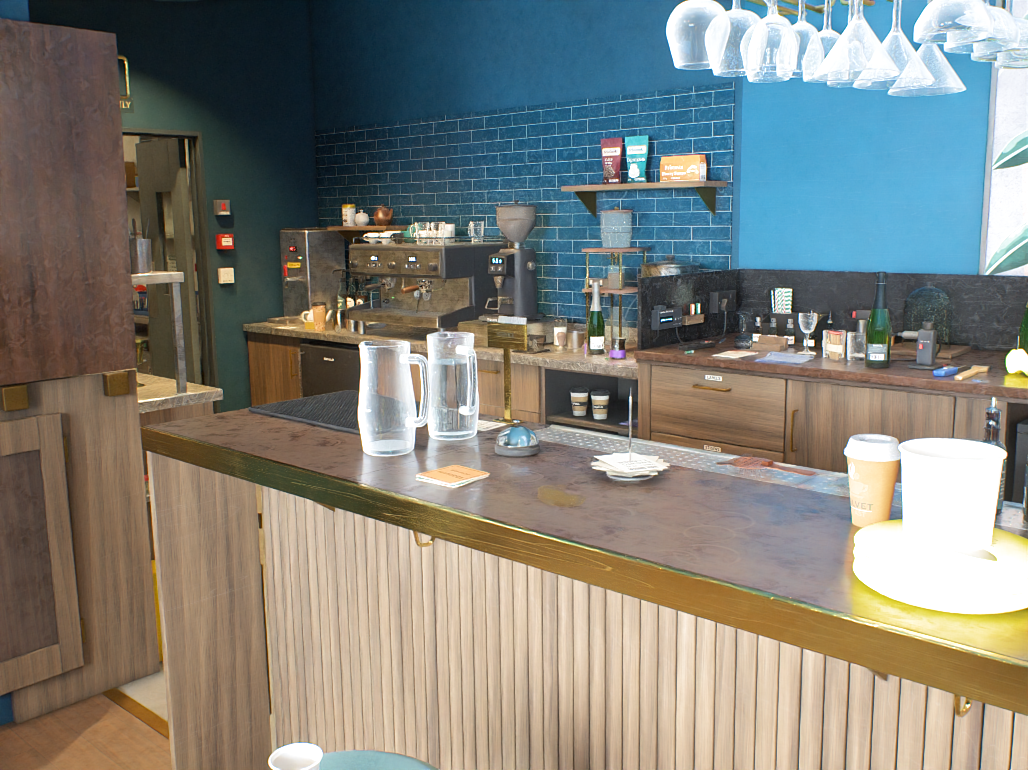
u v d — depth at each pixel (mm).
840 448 3318
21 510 2972
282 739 2454
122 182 3075
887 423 3197
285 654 2391
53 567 3056
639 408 3862
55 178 2923
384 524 2059
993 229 3610
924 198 3760
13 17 2873
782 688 1461
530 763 1855
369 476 1684
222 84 5726
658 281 3854
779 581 1175
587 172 4822
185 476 2219
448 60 5364
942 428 3080
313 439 1976
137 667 3339
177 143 5708
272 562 2377
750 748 1515
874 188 3884
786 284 4175
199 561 2268
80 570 3157
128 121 5336
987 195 3600
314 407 2286
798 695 1448
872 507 1356
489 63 5166
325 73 6089
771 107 4131
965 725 1280
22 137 2839
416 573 2003
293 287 6039
